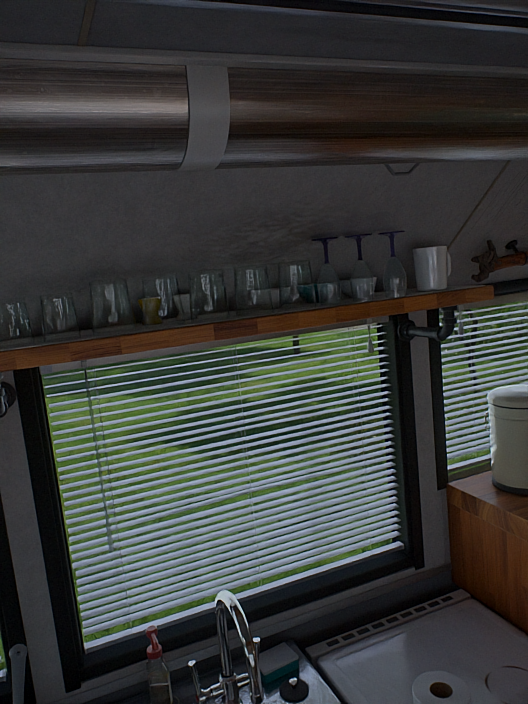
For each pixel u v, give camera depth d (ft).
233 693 4.059
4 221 2.938
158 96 2.175
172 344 3.310
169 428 4.378
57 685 4.130
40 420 3.929
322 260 4.147
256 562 4.759
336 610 4.990
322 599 4.942
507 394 4.942
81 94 2.070
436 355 5.160
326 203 3.640
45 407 4.112
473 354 5.436
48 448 3.969
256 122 2.366
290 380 4.717
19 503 3.917
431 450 5.249
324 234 3.900
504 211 4.395
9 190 2.794
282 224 3.670
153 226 3.312
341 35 2.132
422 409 5.167
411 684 4.183
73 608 4.135
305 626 4.898
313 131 2.491
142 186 3.042
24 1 1.647
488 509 4.863
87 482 4.152
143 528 4.383
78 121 2.102
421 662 4.397
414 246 4.391
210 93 2.243
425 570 5.352
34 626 4.030
